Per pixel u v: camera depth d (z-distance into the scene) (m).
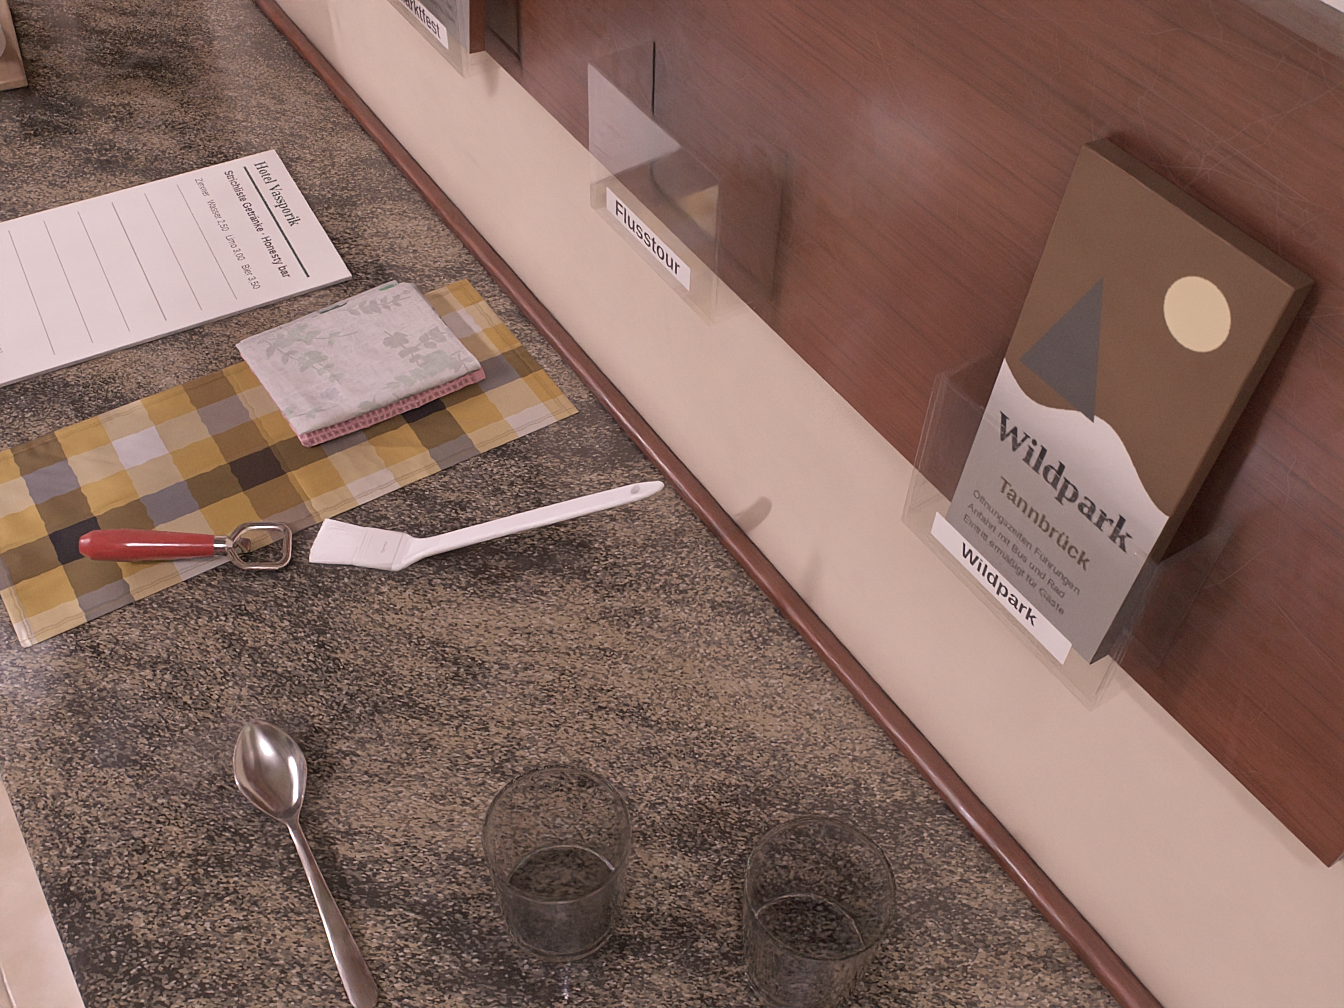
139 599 0.915
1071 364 0.547
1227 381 0.485
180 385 1.054
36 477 0.986
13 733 0.844
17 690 0.865
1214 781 0.625
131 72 1.351
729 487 0.950
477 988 0.744
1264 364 0.478
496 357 1.084
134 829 0.803
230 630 0.900
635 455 1.017
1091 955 0.756
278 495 0.980
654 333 0.954
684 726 0.859
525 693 0.873
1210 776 0.626
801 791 0.830
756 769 0.840
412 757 0.840
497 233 1.144
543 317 1.104
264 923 0.766
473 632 0.904
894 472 0.755
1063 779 0.733
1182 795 0.649
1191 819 0.651
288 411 1.014
